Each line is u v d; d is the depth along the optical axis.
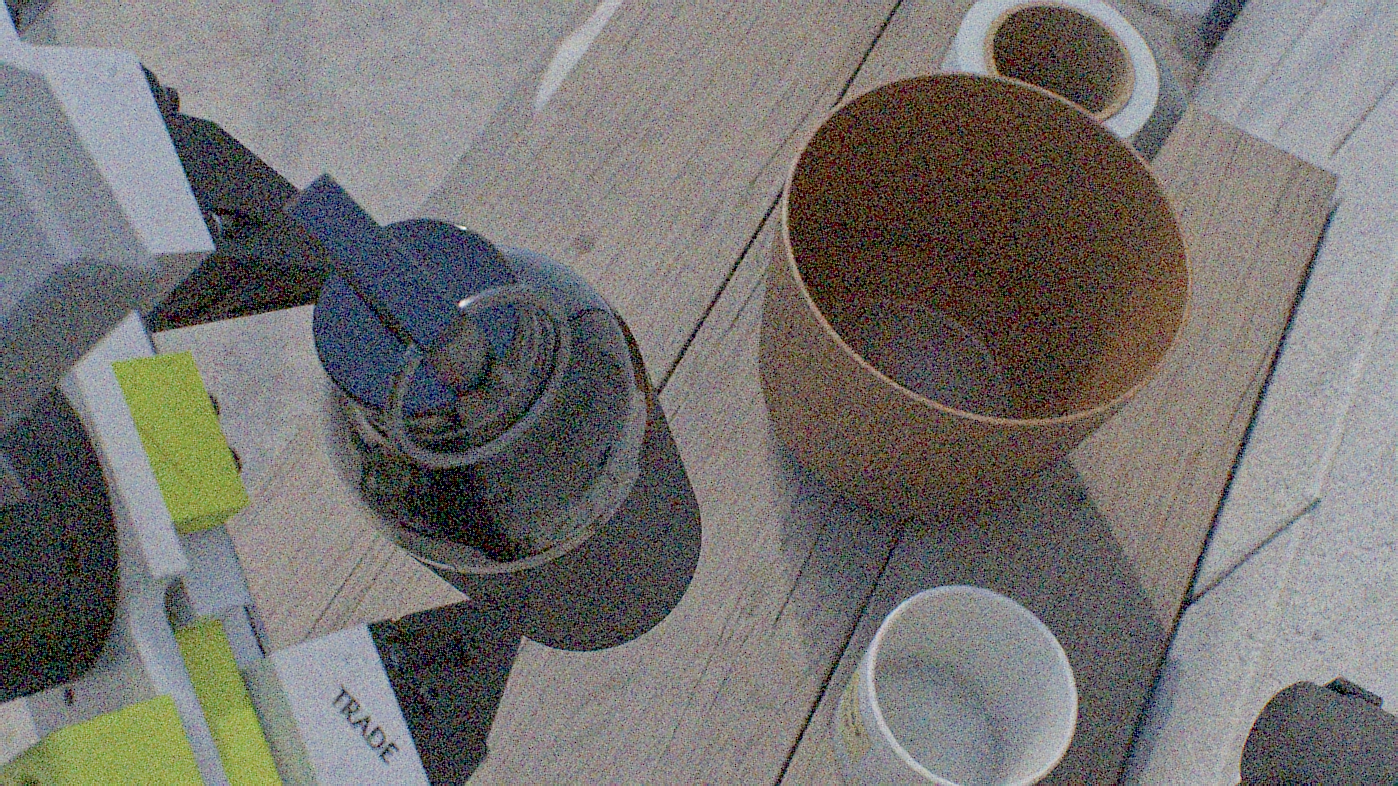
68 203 0.186
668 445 0.380
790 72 0.941
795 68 0.943
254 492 0.761
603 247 0.861
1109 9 0.865
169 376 0.255
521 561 0.331
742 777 0.733
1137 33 0.860
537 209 0.866
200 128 0.303
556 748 0.726
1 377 0.190
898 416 0.671
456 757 0.283
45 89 0.200
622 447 0.326
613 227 0.868
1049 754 0.676
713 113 0.917
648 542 0.387
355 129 1.938
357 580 0.748
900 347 0.853
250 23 1.989
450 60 2.012
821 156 0.742
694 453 0.810
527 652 0.745
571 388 0.313
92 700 0.255
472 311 0.260
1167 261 0.727
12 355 0.187
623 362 0.326
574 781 0.720
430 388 0.280
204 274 0.295
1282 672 0.638
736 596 0.776
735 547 0.788
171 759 0.236
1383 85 1.024
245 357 1.768
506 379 0.285
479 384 0.276
